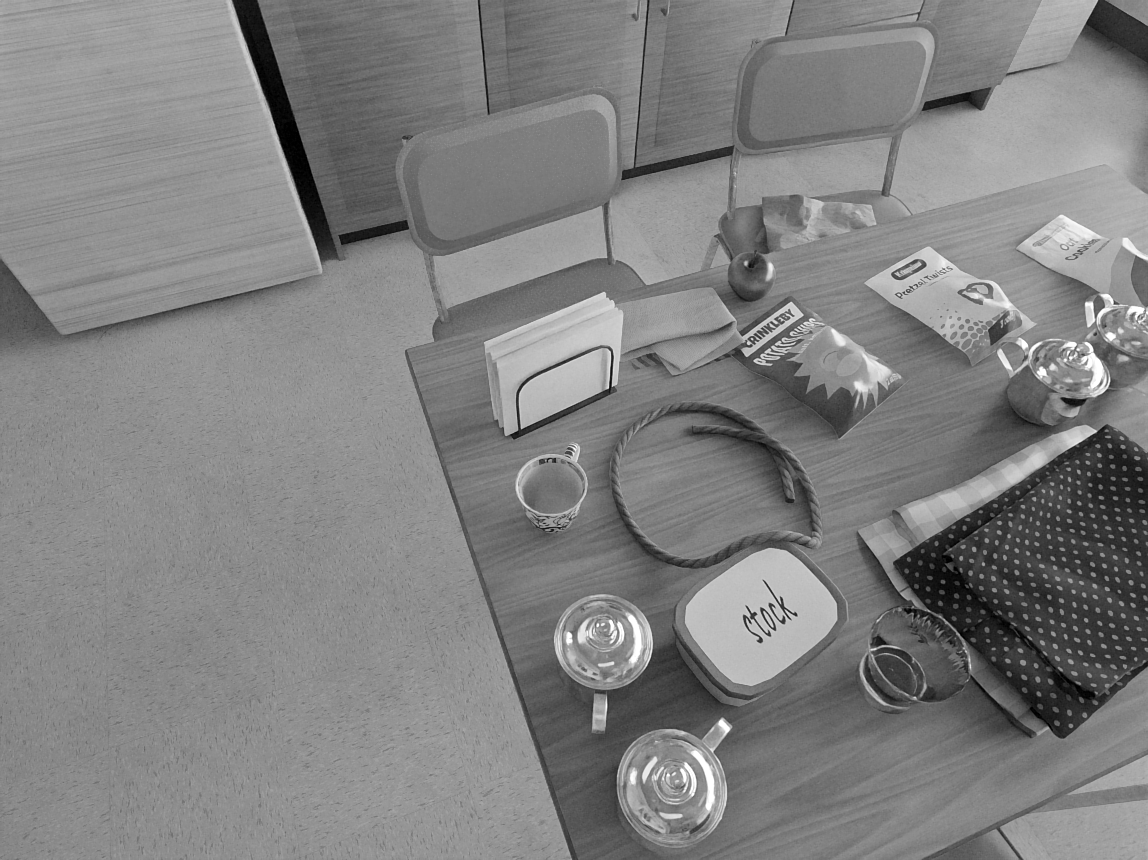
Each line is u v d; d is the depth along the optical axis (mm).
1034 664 728
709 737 643
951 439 921
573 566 817
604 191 1388
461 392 958
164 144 1674
